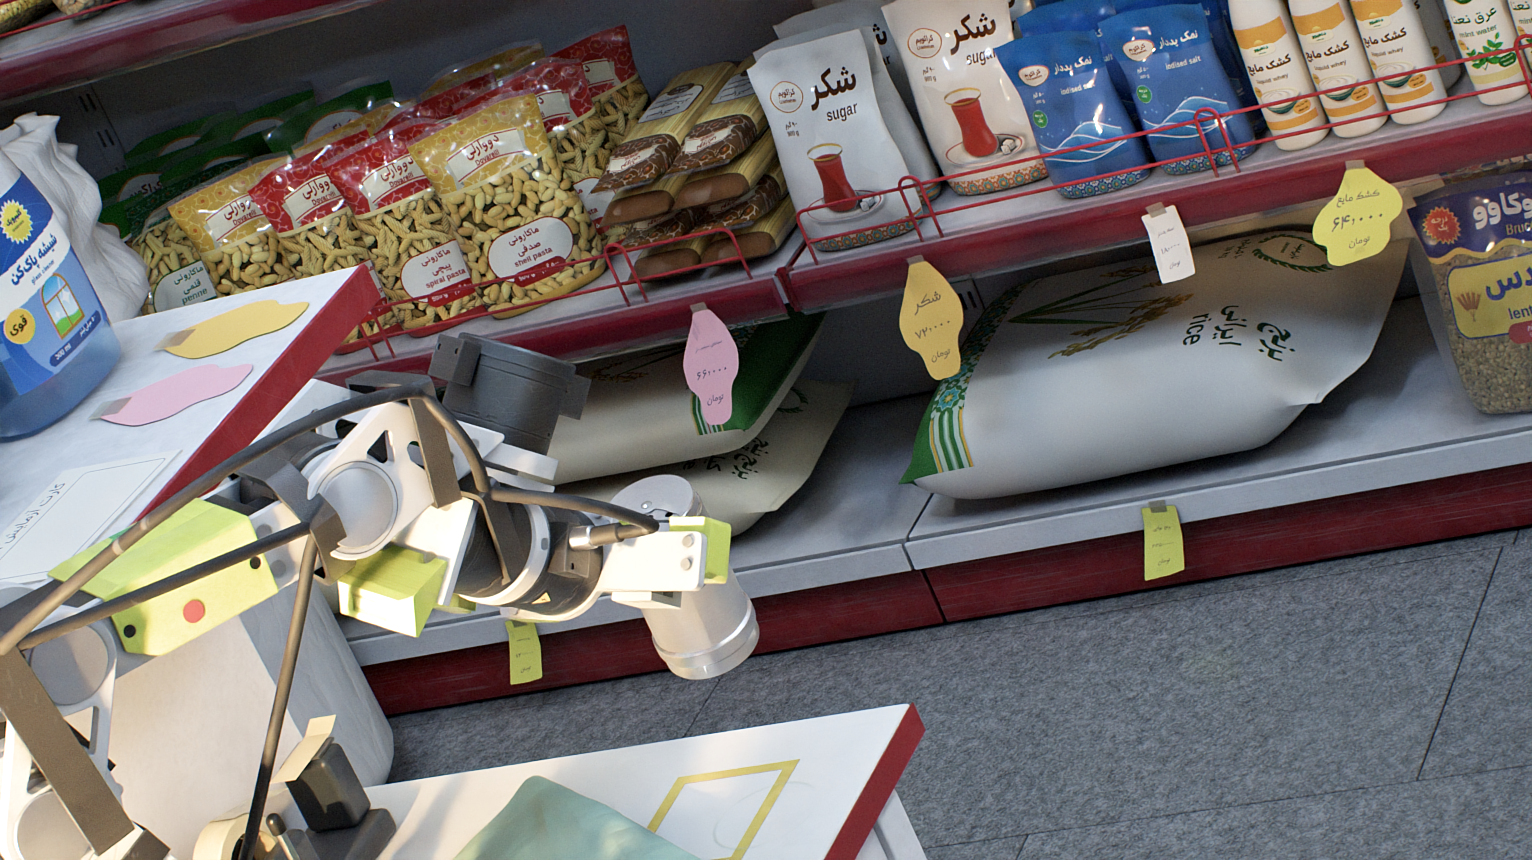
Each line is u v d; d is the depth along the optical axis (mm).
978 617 4332
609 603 4466
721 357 4181
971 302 4521
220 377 2099
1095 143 3947
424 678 4648
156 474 2005
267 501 1794
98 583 1750
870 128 4066
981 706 4151
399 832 2336
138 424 2085
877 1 4132
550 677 4579
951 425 4199
